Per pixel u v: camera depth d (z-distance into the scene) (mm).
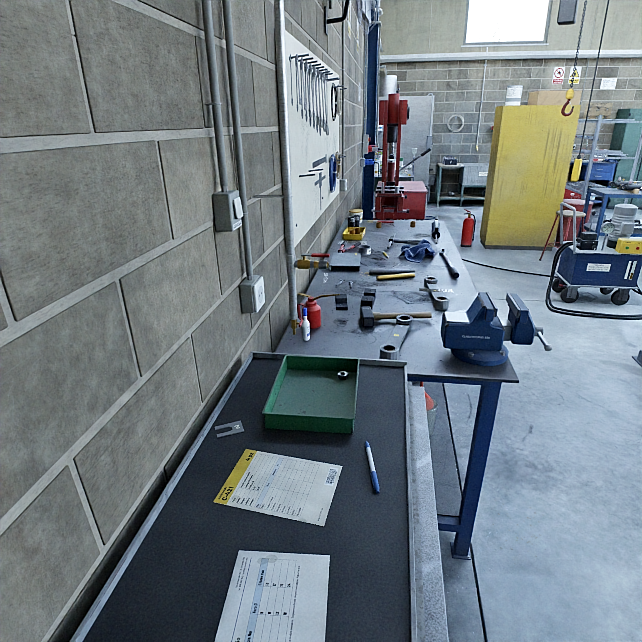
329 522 740
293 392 1102
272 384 1142
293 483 823
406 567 660
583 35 7827
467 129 8790
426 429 1045
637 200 8339
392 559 673
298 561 673
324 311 1840
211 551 692
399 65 8507
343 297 1890
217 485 822
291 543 704
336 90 2807
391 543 700
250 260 1239
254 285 1233
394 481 823
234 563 672
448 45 8254
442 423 2231
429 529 786
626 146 7993
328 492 801
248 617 595
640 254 3781
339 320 1753
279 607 607
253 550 693
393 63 8508
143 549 697
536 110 5133
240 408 1047
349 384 1131
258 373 1193
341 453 897
